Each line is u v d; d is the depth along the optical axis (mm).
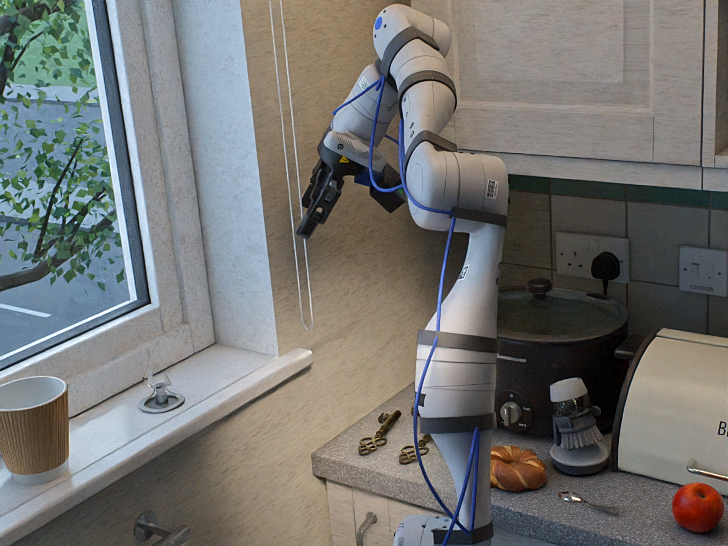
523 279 2208
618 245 2056
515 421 1809
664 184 1648
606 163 1691
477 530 1234
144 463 1484
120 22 1590
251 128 1636
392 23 1467
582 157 1707
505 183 1269
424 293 2083
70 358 1590
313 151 1756
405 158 1325
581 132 1695
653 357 1730
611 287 2101
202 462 1631
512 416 1808
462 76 1793
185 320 1768
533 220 2154
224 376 1687
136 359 1677
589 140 1691
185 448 1597
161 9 1632
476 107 1788
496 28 1725
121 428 1544
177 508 1599
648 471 1681
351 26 1797
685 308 2027
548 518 1604
